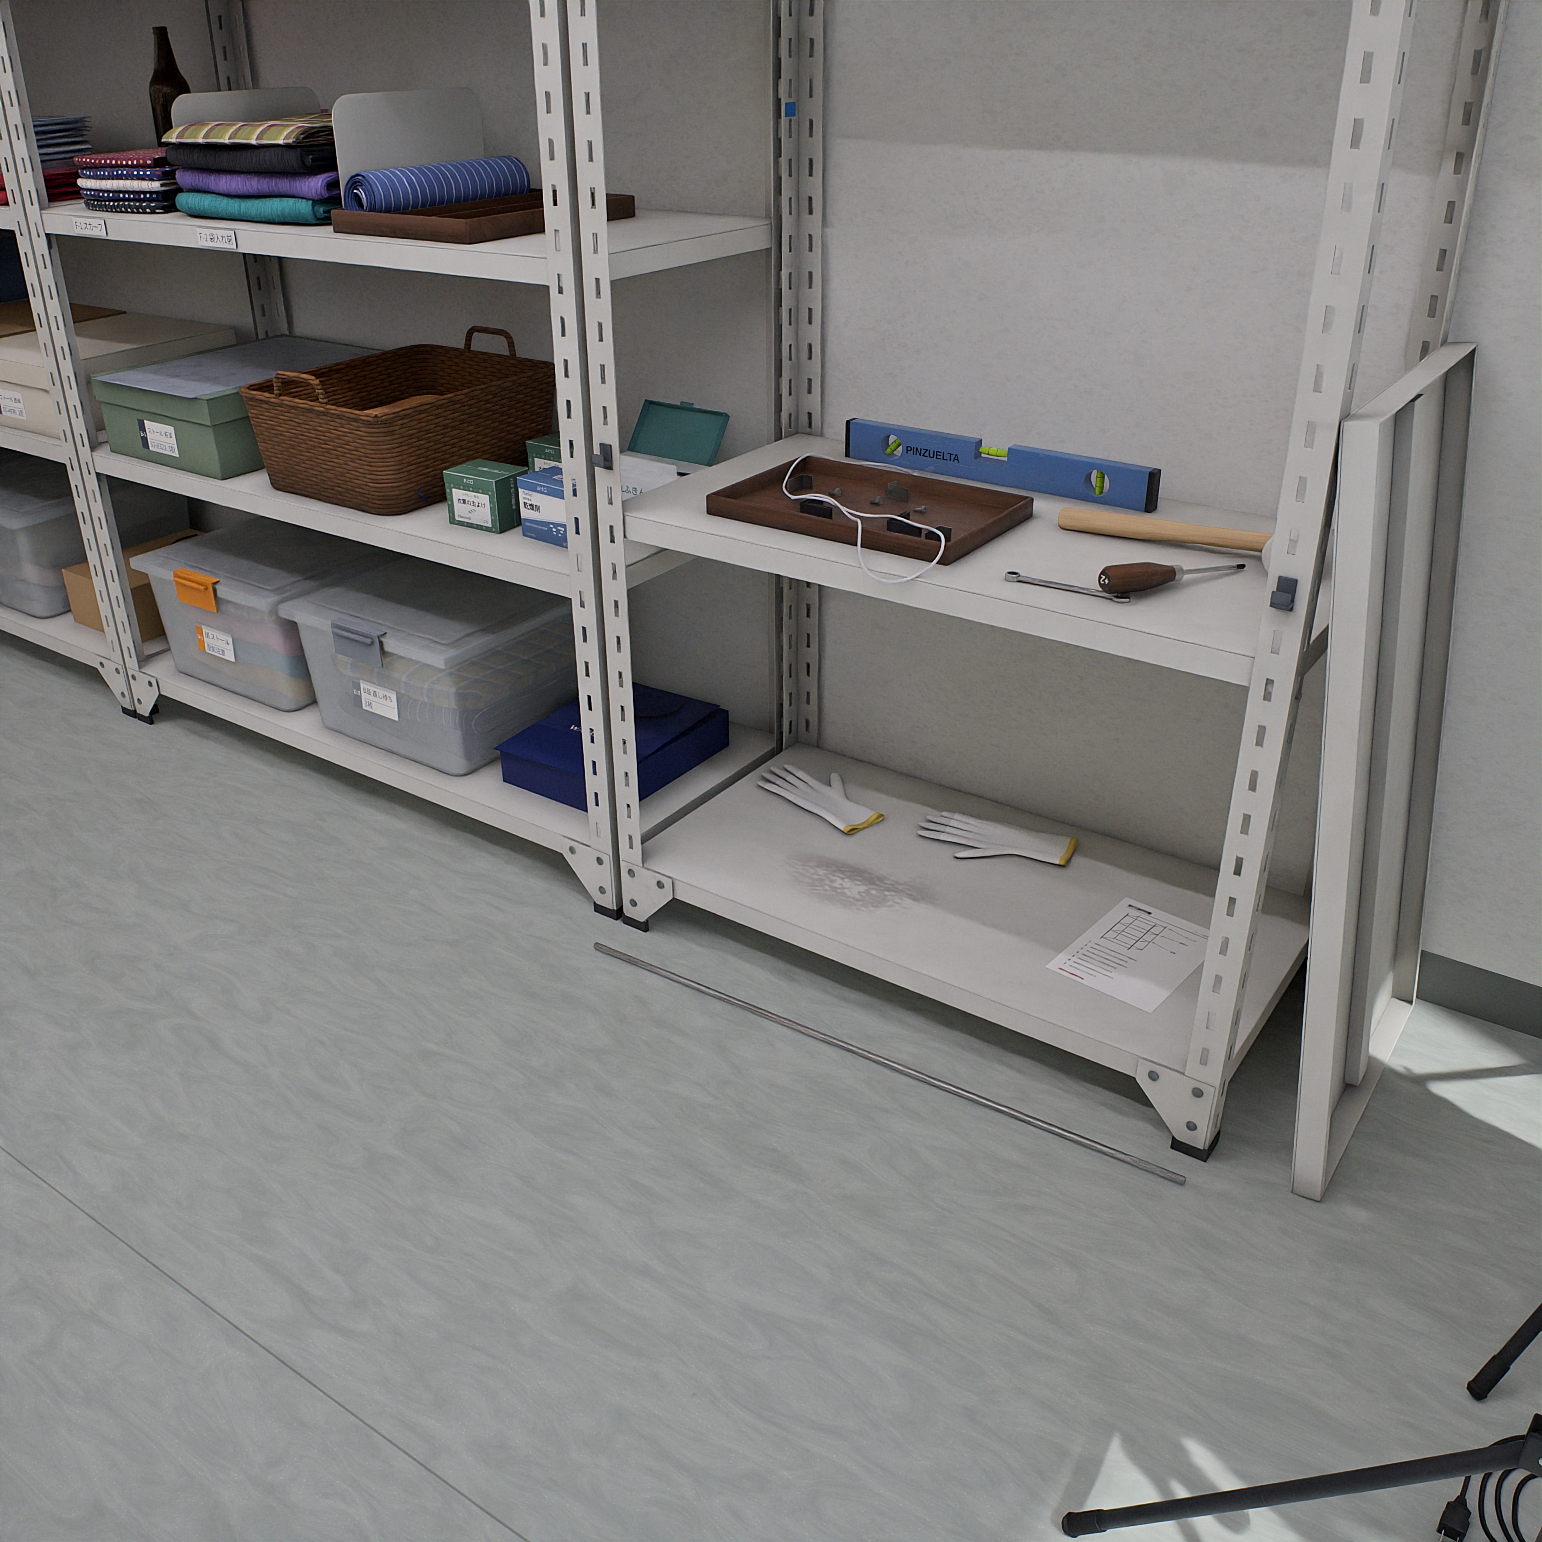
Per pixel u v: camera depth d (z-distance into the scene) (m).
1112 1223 1.555
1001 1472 1.285
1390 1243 1.522
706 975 1.967
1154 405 1.801
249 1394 1.359
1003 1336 1.422
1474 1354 1.390
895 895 1.938
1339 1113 1.701
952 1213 1.572
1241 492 1.781
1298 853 1.930
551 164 1.616
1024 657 2.060
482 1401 1.355
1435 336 1.563
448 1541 1.225
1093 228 1.756
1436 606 1.673
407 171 1.908
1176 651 1.416
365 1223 1.560
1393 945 1.854
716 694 2.441
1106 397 1.834
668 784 2.220
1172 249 1.711
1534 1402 1.337
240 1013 1.893
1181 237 1.699
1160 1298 1.462
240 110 2.175
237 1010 1.899
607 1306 1.459
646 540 1.767
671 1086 1.763
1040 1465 1.291
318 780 2.474
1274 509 1.765
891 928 1.868
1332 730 1.353
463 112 2.077
